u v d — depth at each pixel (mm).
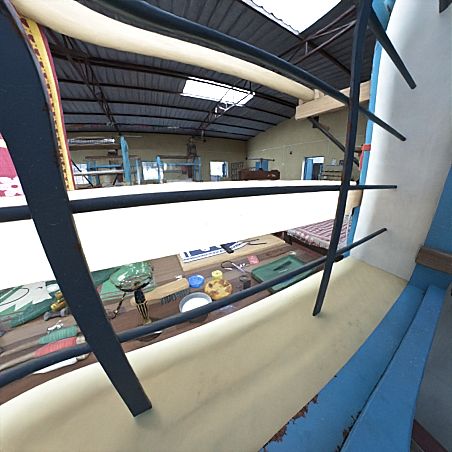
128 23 2160
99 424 134
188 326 425
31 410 143
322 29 2019
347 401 146
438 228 272
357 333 233
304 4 1808
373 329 236
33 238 140
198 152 9558
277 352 216
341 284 357
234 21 2165
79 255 87
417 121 290
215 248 859
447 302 479
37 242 142
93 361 310
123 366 120
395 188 350
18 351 315
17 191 273
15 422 138
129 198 98
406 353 169
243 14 2006
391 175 356
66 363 287
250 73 453
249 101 5774
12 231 130
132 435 128
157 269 693
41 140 65
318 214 366
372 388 154
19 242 134
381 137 359
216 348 224
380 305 284
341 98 170
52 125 67
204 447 123
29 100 59
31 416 140
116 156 6405
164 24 79
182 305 461
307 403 148
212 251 825
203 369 194
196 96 5150
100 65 3165
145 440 126
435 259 266
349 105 176
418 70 273
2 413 144
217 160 10267
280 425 137
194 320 424
